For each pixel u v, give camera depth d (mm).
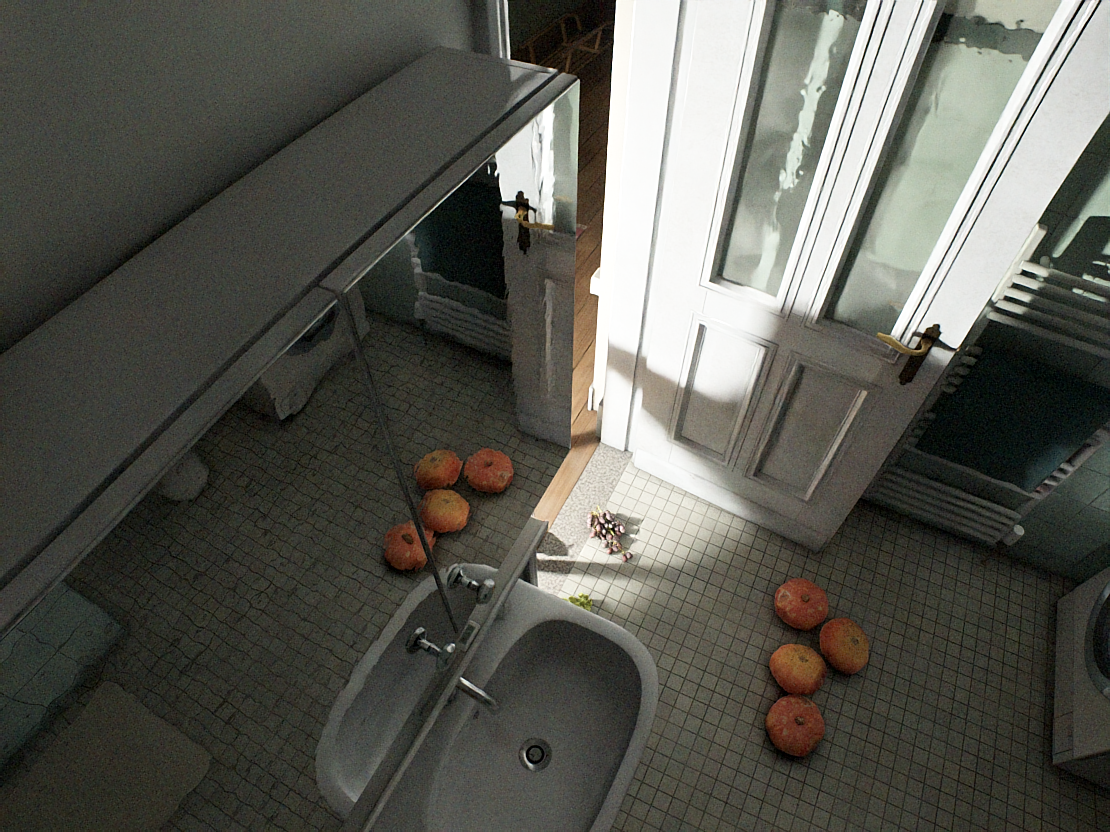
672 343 2013
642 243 1844
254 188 452
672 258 1784
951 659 2100
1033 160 1149
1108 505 1968
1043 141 1119
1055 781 1861
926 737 1945
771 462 2175
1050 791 1844
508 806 1221
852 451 1926
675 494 2503
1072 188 1400
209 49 409
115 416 322
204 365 345
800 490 2192
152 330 362
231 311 372
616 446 2620
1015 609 2209
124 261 412
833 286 1586
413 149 483
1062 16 989
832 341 1694
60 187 357
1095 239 1452
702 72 1374
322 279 398
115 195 389
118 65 361
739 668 2091
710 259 1715
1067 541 2155
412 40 588
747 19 1244
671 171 1650
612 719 1323
